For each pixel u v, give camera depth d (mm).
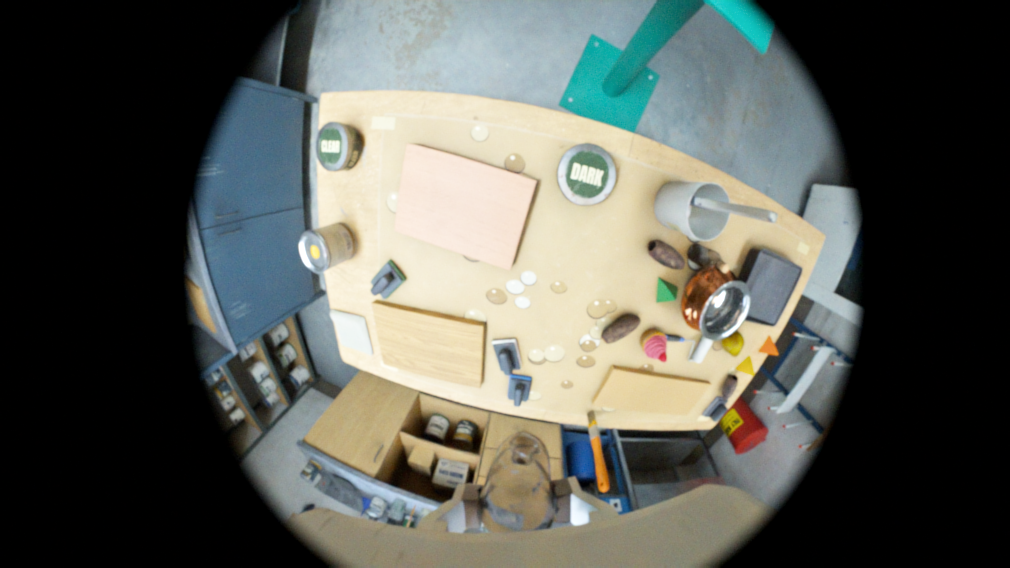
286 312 1199
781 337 1426
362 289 505
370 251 468
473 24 929
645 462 1822
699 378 540
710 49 857
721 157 1070
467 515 87
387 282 442
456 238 420
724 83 915
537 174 394
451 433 1909
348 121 370
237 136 649
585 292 467
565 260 446
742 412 1417
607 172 344
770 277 404
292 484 1044
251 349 1220
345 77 1027
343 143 345
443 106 360
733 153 1051
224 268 725
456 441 1627
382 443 1245
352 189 420
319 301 1627
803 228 372
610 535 56
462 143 382
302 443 992
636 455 1768
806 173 1000
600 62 962
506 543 57
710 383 529
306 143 1174
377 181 413
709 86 938
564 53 969
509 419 1708
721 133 1022
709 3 237
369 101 356
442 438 1646
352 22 896
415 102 358
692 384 526
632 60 660
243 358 1141
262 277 983
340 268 490
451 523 78
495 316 501
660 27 448
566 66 994
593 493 1672
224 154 610
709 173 365
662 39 491
